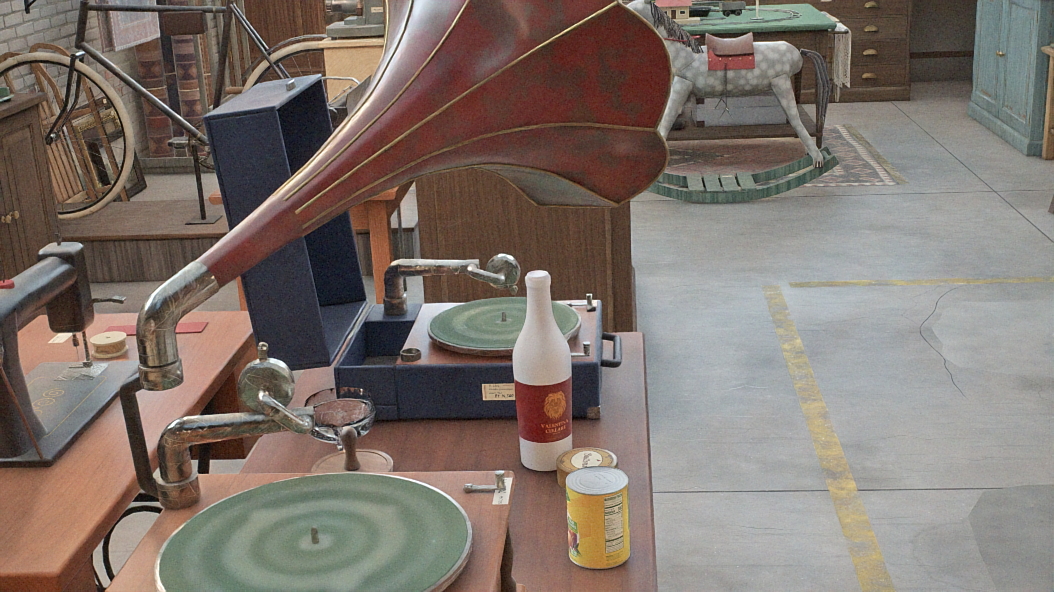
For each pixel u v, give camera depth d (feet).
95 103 18.936
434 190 10.779
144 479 4.365
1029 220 17.378
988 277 15.130
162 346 4.171
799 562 9.182
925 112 25.013
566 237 10.834
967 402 11.715
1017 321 13.662
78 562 4.917
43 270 6.123
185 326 7.331
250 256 4.331
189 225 16.654
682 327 13.982
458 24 4.618
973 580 8.841
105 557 7.558
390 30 4.922
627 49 4.553
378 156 4.551
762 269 15.839
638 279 15.687
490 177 10.710
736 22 20.196
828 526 9.658
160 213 17.351
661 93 4.633
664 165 4.937
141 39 20.307
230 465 11.171
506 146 4.811
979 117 23.776
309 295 6.242
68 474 5.546
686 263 16.226
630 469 5.813
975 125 23.603
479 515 4.203
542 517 5.418
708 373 12.682
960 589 8.740
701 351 13.265
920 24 28.074
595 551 4.970
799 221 17.867
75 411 6.121
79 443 5.855
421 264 6.993
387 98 4.612
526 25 4.572
